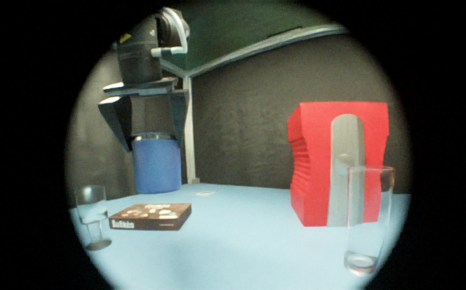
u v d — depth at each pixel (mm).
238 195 701
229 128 927
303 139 367
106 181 643
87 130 566
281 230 359
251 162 870
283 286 194
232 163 937
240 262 252
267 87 795
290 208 505
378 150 326
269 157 821
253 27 1408
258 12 1361
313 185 356
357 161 332
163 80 215
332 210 350
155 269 231
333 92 644
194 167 1083
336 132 334
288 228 367
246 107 860
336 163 338
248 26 1434
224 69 911
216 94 953
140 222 368
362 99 594
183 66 1877
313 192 358
